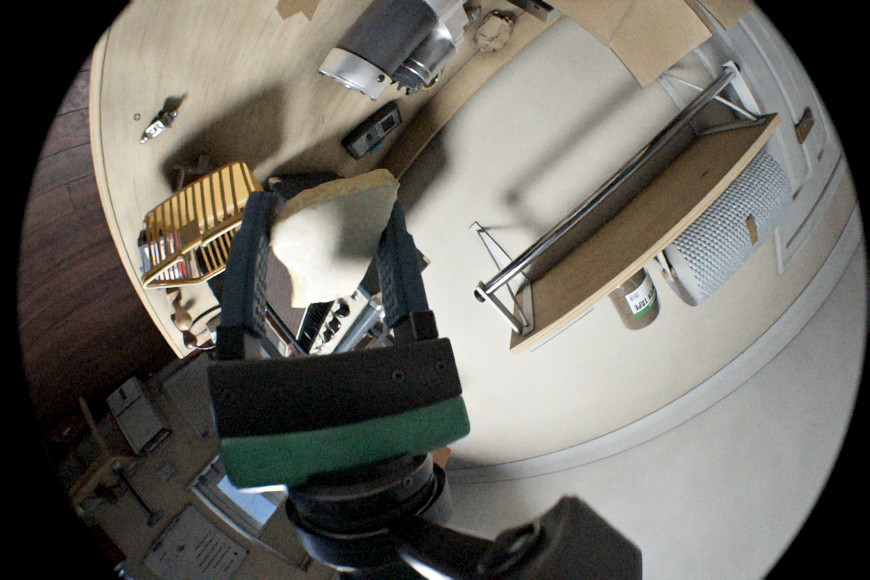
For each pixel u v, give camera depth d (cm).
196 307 26.2
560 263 50.4
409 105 37.4
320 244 7.9
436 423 5.9
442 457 73.4
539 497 76.4
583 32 21.2
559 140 38.8
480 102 40.1
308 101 19.8
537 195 47.0
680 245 23.6
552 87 32.7
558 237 32.3
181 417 77.6
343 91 22.7
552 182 44.3
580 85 29.8
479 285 40.9
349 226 7.8
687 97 17.8
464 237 58.0
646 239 25.8
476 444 103.5
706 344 40.7
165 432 55.1
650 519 29.6
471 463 118.4
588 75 27.6
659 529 23.8
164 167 8.7
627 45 10.3
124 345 40.0
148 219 8.0
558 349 63.1
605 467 64.2
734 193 13.8
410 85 23.2
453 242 59.6
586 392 66.6
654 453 49.4
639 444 58.8
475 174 49.6
